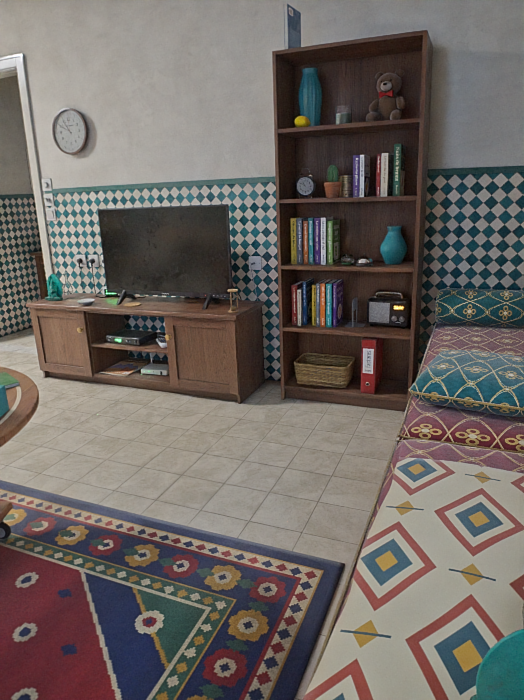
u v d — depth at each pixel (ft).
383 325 9.151
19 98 14.882
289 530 5.881
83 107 10.607
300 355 10.237
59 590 5.036
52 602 4.882
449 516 3.451
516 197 8.074
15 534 5.926
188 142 9.937
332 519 6.051
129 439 8.271
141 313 9.676
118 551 5.589
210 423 8.758
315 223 8.754
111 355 11.145
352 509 6.228
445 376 5.127
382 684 2.275
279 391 10.072
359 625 2.627
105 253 10.363
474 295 8.102
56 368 11.003
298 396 9.645
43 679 4.067
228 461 7.477
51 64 10.614
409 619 2.624
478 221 8.383
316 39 8.544
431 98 8.142
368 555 3.156
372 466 7.191
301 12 8.513
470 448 4.476
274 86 8.130
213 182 9.949
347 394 9.129
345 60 8.425
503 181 8.082
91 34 10.078
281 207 8.749
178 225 9.552
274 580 5.089
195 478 7.052
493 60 7.674
